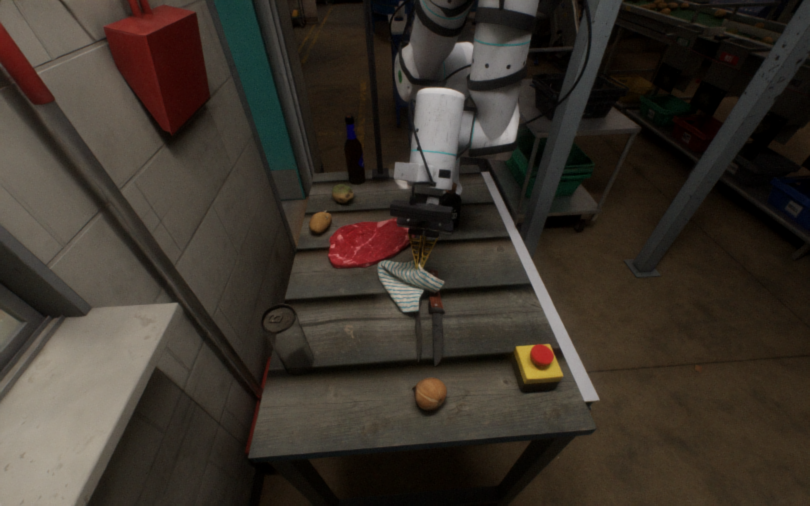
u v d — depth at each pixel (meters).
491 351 0.708
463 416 0.615
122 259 0.689
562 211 2.102
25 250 0.501
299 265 0.902
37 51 0.544
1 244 0.472
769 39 2.437
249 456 0.575
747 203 2.484
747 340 1.678
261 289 1.396
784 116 2.082
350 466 1.322
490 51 0.611
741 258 2.084
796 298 1.856
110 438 0.451
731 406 1.453
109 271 0.655
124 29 0.668
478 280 0.850
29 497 0.401
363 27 7.247
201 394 0.931
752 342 1.670
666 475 1.277
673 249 2.154
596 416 1.436
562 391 0.644
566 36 4.567
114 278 0.666
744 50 2.268
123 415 0.475
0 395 0.486
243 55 1.928
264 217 1.479
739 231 2.264
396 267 0.831
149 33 0.682
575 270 2.042
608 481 1.268
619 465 1.304
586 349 1.662
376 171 1.220
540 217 1.657
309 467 0.763
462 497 1.059
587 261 2.094
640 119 3.177
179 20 0.787
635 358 1.622
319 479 0.843
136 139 0.748
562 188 2.162
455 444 0.600
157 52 0.715
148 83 0.729
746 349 1.643
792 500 1.214
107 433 0.451
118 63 0.700
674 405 1.461
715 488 1.245
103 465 0.438
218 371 1.026
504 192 2.270
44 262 0.534
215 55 1.131
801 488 1.239
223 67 1.183
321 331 0.752
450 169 0.689
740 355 1.622
